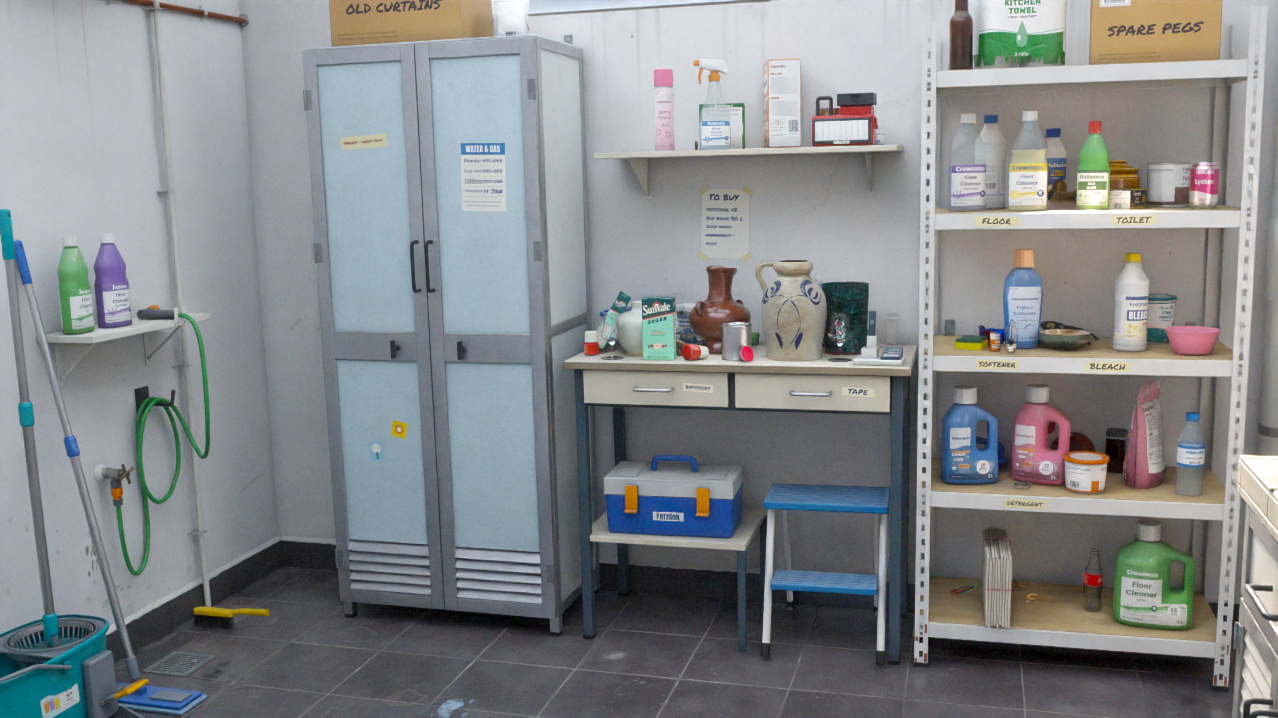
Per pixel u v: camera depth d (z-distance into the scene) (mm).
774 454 3681
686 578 3817
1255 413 3288
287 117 3942
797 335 3216
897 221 3466
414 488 3552
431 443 3503
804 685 3146
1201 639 3046
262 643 3518
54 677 2782
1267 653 1844
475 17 3472
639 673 3248
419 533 3573
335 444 3592
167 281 3604
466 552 3543
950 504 3147
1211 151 3210
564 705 3063
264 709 3076
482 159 3323
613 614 3688
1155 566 3093
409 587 3615
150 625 3540
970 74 2958
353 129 3415
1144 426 3099
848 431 3606
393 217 3426
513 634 3546
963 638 3197
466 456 3488
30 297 3016
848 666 3258
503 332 3392
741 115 3432
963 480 3206
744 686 3149
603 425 3818
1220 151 3190
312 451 4125
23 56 3029
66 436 3055
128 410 3446
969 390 3180
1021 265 3122
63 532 3202
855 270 3522
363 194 3440
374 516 3605
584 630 3495
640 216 3672
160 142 3557
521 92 3253
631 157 3383
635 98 3615
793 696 3082
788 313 3203
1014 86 3293
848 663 3278
